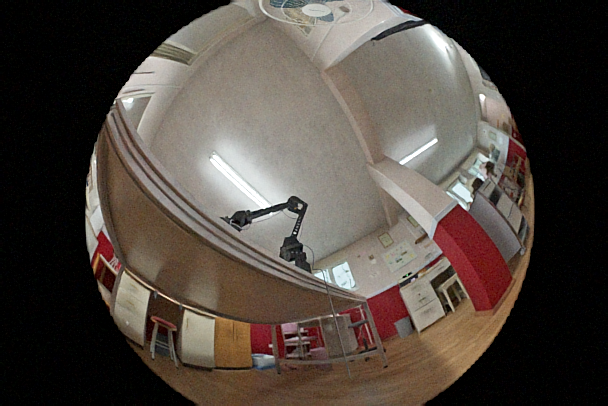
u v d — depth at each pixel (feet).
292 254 1.723
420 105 3.764
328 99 3.757
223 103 3.113
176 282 1.299
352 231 8.666
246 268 0.885
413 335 2.836
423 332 2.477
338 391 0.953
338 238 8.870
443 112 3.769
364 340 3.527
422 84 2.928
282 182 5.669
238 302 1.903
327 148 5.024
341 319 5.551
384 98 3.734
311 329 6.797
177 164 3.901
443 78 2.141
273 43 1.911
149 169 0.370
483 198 1.638
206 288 1.417
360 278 7.580
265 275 1.009
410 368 0.833
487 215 1.543
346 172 5.852
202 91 2.476
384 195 6.379
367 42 1.903
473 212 2.196
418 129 4.652
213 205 5.664
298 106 3.816
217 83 2.500
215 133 3.742
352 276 8.522
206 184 4.922
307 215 7.100
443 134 4.745
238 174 4.953
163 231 0.674
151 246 0.741
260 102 3.470
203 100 2.740
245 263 0.837
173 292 1.698
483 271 0.911
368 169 5.779
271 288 1.507
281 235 7.754
